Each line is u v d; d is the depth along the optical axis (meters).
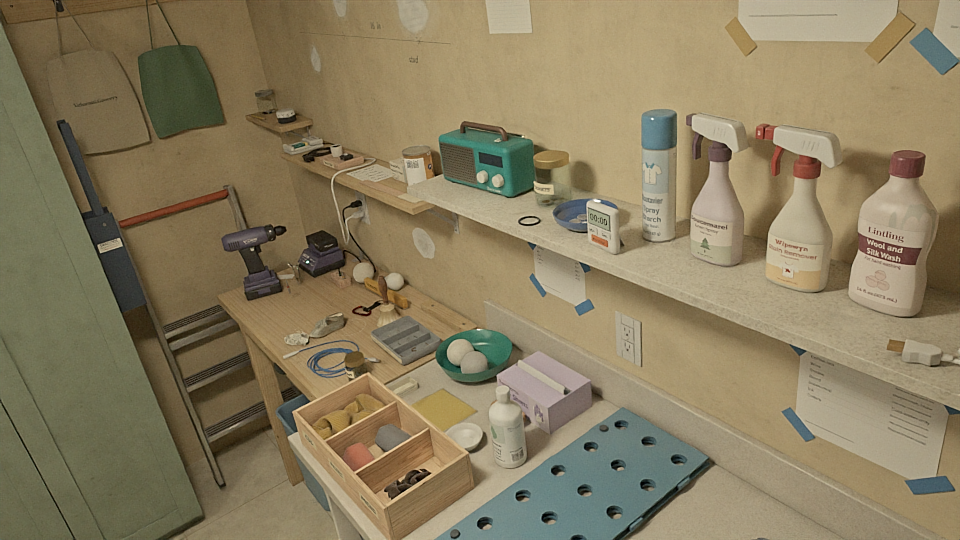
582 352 1.553
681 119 1.119
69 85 2.169
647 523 1.214
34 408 2.034
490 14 1.409
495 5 1.386
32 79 2.152
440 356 1.710
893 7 0.813
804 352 1.088
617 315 1.422
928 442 0.975
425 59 1.669
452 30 1.538
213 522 2.554
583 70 1.257
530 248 1.599
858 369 0.780
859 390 1.034
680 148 1.142
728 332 1.203
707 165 1.110
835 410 1.081
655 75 1.130
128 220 2.403
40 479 2.102
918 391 0.732
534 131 1.433
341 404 1.557
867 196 0.920
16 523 2.102
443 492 1.284
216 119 2.485
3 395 1.972
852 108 0.894
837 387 1.063
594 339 1.526
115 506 2.285
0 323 1.923
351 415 1.537
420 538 1.242
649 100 1.158
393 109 1.890
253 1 2.430
